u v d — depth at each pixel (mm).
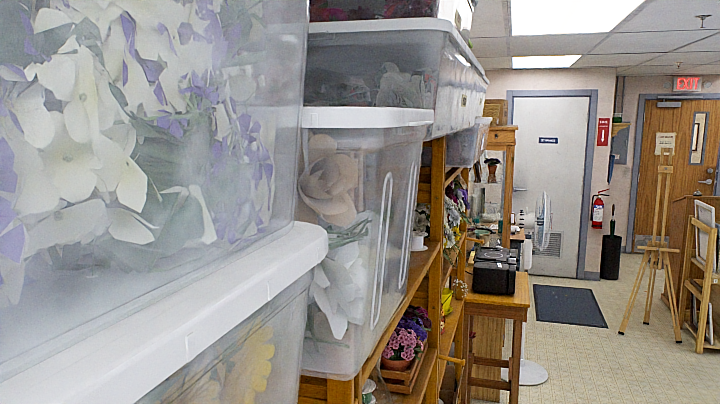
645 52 4202
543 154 5863
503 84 5858
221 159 253
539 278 5996
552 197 5911
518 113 5865
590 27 2999
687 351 4157
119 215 218
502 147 3772
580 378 3728
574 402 3417
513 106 5868
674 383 3662
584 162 5772
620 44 3708
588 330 4557
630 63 5105
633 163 6885
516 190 5955
